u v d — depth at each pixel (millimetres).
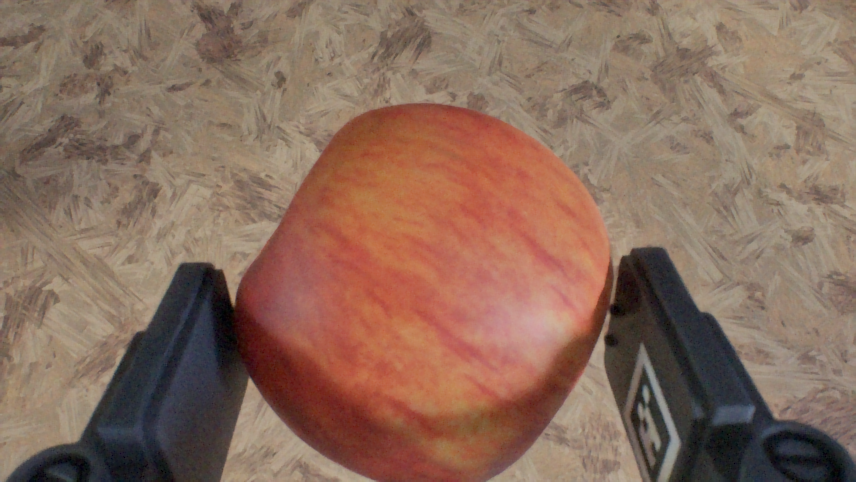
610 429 277
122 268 303
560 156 329
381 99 341
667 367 99
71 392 281
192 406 103
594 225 115
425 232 98
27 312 294
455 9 365
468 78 347
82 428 275
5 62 347
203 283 114
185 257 305
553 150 330
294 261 101
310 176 108
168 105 338
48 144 328
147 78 344
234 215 314
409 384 98
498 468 114
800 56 354
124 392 92
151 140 330
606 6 367
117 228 311
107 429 87
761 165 328
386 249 97
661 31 360
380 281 96
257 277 108
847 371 288
